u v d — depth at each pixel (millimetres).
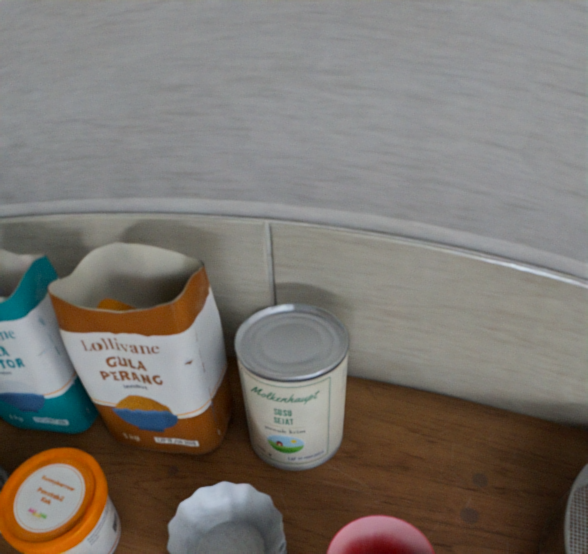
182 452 396
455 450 402
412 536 308
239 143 274
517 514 377
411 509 378
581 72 186
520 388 400
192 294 273
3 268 320
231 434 408
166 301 332
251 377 315
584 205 255
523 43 182
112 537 351
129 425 370
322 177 287
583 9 155
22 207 338
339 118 248
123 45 217
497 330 356
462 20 180
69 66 230
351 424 413
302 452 372
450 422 415
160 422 362
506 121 225
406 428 411
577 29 166
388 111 238
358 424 413
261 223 323
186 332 286
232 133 268
